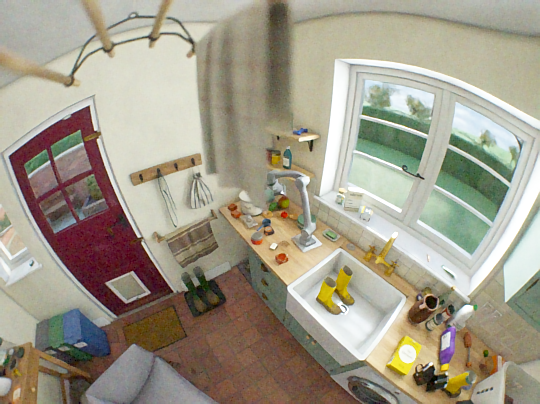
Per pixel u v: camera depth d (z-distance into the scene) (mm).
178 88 948
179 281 1744
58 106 474
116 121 810
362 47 663
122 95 754
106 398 362
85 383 535
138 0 268
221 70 270
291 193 1678
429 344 563
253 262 1458
